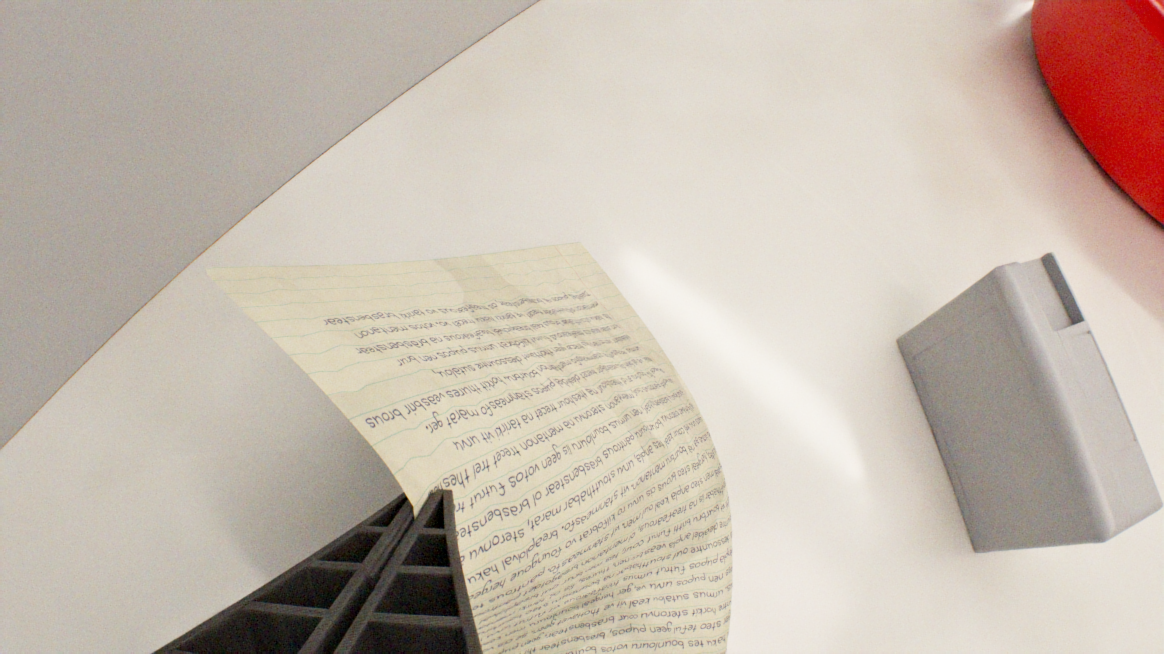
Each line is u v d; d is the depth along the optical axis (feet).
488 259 0.918
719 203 1.213
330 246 1.139
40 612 0.839
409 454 0.459
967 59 1.437
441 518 0.452
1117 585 0.939
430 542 0.393
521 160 1.231
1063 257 1.214
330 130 1.191
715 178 1.235
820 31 1.429
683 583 0.831
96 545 0.895
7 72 0.604
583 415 0.698
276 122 1.062
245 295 0.519
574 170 1.227
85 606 0.853
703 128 1.284
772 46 1.395
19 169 0.695
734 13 1.434
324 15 0.980
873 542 0.971
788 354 1.096
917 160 1.287
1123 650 0.892
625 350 0.952
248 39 0.891
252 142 1.047
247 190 1.116
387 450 0.439
